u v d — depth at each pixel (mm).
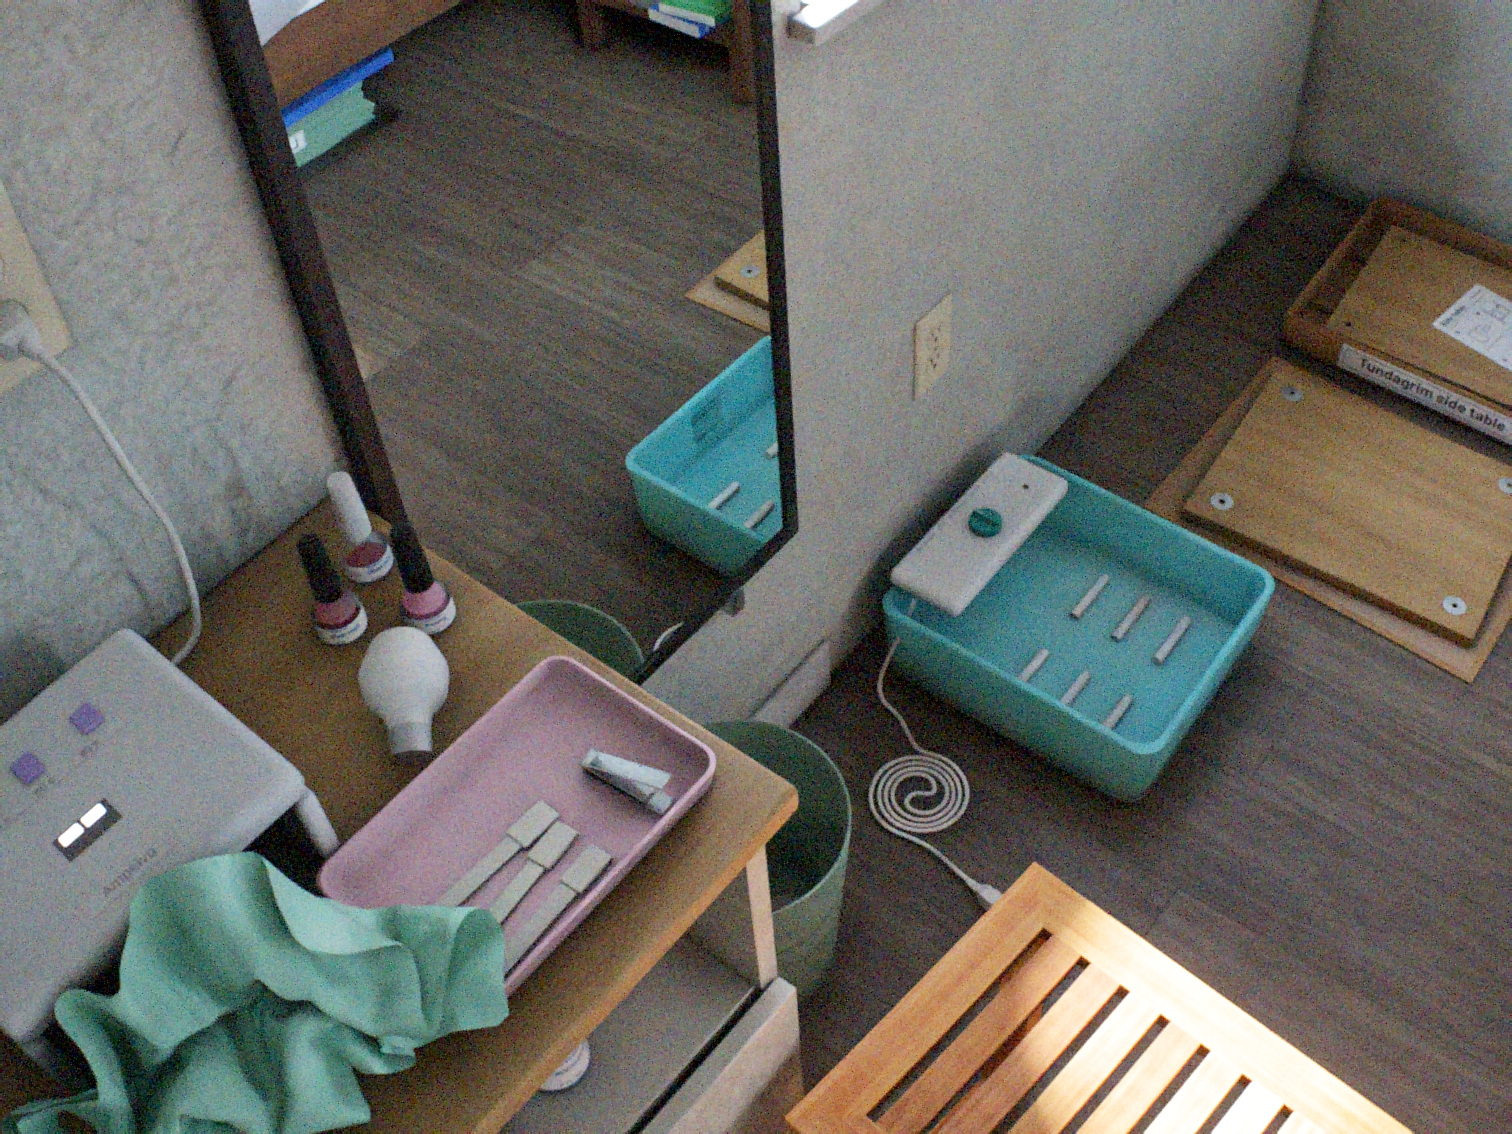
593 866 802
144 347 834
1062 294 1925
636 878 804
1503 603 1872
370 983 716
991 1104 1050
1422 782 1708
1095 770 1707
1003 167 1618
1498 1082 1451
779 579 1639
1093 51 1669
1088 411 2163
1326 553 1922
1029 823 1716
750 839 818
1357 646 1849
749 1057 1021
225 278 860
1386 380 2138
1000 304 1779
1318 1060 1491
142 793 748
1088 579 1928
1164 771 1749
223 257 851
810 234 1363
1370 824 1676
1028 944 1140
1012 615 1897
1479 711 1768
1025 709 1719
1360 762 1734
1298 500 1988
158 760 761
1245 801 1712
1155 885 1649
